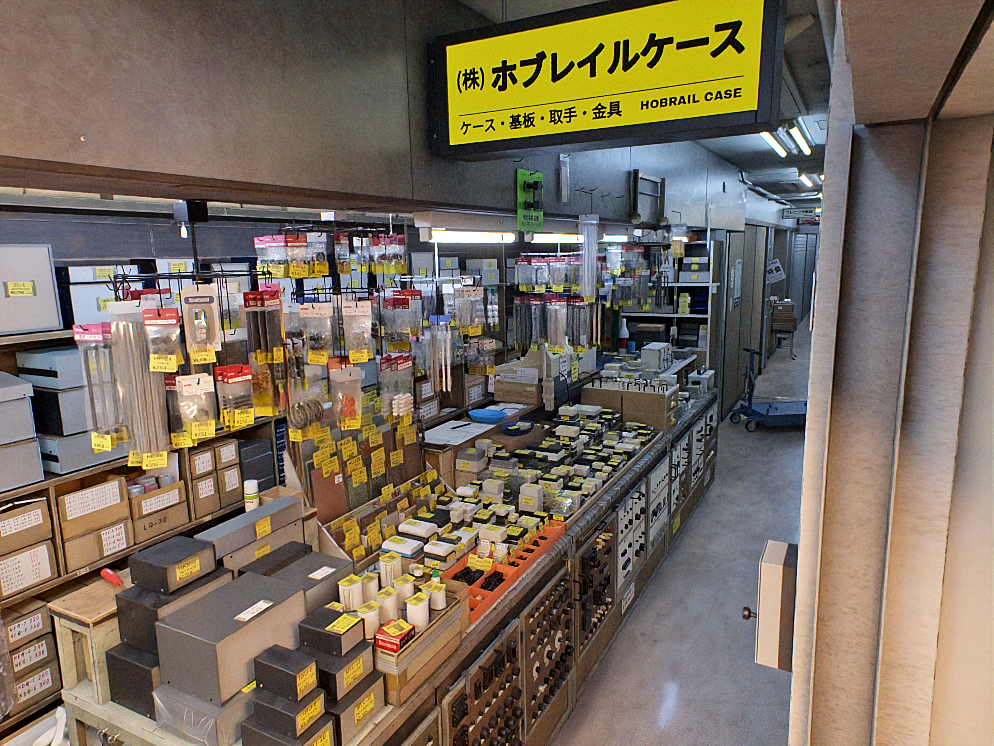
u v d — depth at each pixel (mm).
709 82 1403
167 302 1626
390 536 2456
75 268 2196
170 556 1673
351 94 1475
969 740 946
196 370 1609
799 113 3395
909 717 949
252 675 1563
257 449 2899
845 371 906
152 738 1554
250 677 1558
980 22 785
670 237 4612
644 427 3718
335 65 1426
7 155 904
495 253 4786
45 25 935
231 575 1760
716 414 5069
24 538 2108
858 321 889
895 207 849
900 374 866
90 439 2275
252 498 2161
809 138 4342
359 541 2345
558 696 2535
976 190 812
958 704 944
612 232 3451
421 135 1714
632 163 3263
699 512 4637
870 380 894
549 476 2886
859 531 933
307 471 2287
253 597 1644
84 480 2506
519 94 1607
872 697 963
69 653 1708
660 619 3321
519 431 3198
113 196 2278
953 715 950
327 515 2347
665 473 3753
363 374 3503
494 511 2544
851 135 819
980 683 927
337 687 1500
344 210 1835
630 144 1594
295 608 1671
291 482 2314
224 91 1189
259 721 1432
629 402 3902
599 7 1479
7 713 2124
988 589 903
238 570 1828
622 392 3918
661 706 2702
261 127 1265
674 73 1433
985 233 839
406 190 1673
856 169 861
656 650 3070
